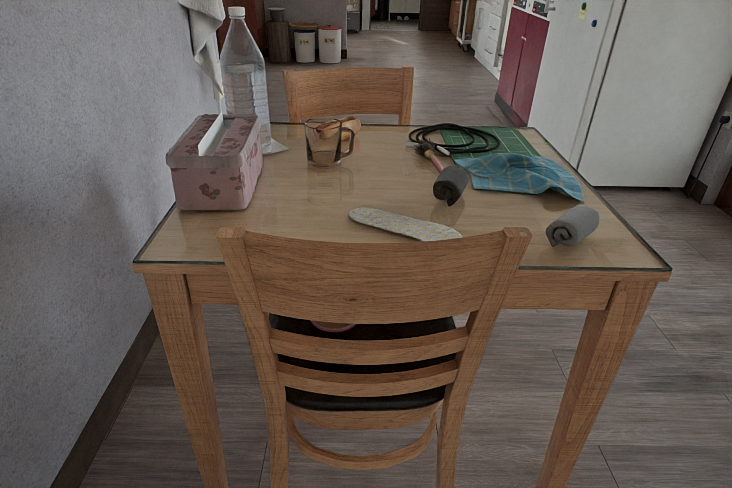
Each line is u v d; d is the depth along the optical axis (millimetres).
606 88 2386
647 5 2183
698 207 2557
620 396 1457
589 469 1250
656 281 773
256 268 642
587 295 799
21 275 971
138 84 1476
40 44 1017
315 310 674
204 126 972
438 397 893
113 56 1322
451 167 946
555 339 1665
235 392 1440
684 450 1303
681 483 1222
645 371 1546
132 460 1244
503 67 3881
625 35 2252
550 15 2940
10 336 942
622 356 866
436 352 758
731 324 1752
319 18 5499
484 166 1063
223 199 873
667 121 2478
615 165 2610
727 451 1303
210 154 899
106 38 1284
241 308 696
